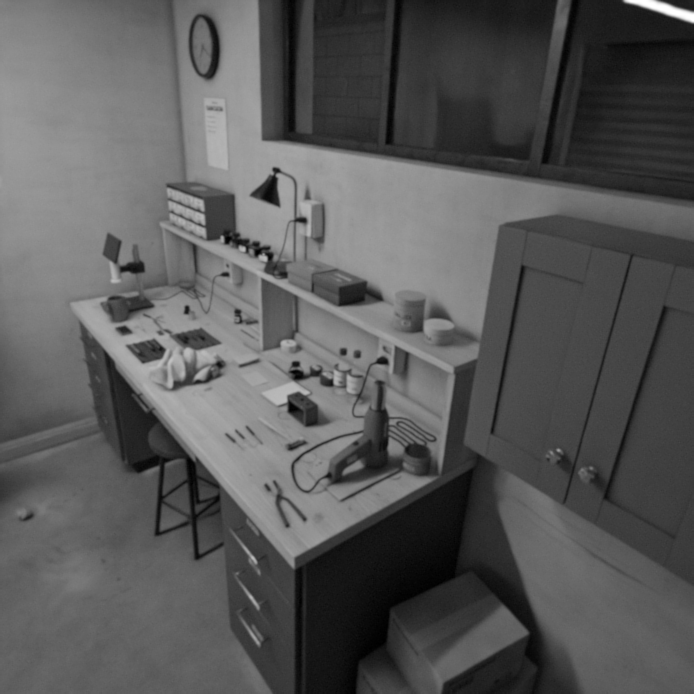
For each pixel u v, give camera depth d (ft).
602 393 3.332
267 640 5.110
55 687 5.618
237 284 8.606
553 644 5.096
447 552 5.684
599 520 3.563
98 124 8.071
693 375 2.918
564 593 4.847
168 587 6.811
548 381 3.650
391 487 4.777
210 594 6.740
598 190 3.913
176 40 8.282
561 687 5.145
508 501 5.119
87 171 8.202
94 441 9.577
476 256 4.736
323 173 6.176
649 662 4.329
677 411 3.028
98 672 5.781
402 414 5.905
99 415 8.689
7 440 8.866
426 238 5.154
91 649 6.015
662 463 3.166
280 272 6.513
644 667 4.376
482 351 4.011
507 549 5.278
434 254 5.122
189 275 9.649
